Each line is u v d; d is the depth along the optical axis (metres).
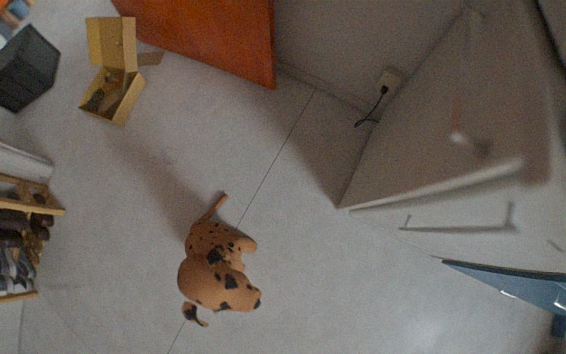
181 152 1.041
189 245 0.772
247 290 0.493
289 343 0.819
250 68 1.023
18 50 0.782
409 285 0.891
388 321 0.845
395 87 0.816
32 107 1.115
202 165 1.027
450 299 0.862
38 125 1.073
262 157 1.043
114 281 0.855
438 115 0.402
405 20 0.573
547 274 0.325
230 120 1.089
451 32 0.479
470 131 0.268
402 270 0.912
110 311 0.807
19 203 0.619
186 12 0.798
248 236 0.948
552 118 0.127
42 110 1.106
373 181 0.657
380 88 0.869
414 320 0.841
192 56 1.150
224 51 0.976
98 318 0.787
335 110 1.115
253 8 0.657
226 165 1.029
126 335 0.779
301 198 0.997
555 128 0.124
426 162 0.374
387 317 0.851
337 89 1.073
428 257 0.926
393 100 0.904
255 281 0.896
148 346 0.774
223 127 1.079
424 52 0.635
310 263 0.922
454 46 0.432
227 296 0.458
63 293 0.799
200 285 0.446
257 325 0.840
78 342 0.722
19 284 0.706
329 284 0.897
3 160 0.628
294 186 1.011
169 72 1.167
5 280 0.544
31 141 1.039
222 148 1.051
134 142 1.051
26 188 0.758
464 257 0.607
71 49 1.257
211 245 0.642
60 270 0.836
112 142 1.048
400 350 0.798
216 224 0.854
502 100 0.211
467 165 0.247
